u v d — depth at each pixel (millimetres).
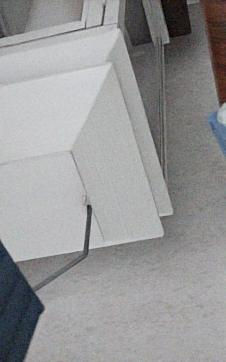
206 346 687
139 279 772
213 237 795
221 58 326
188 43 1127
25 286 153
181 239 804
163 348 697
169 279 763
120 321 734
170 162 912
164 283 760
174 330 710
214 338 692
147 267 783
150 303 743
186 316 720
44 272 812
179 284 754
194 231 809
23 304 151
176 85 1044
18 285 150
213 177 872
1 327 139
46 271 813
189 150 922
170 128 967
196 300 733
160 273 772
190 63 1081
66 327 744
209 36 323
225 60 325
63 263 817
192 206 841
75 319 749
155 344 702
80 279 792
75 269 805
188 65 1078
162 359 687
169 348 695
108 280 781
